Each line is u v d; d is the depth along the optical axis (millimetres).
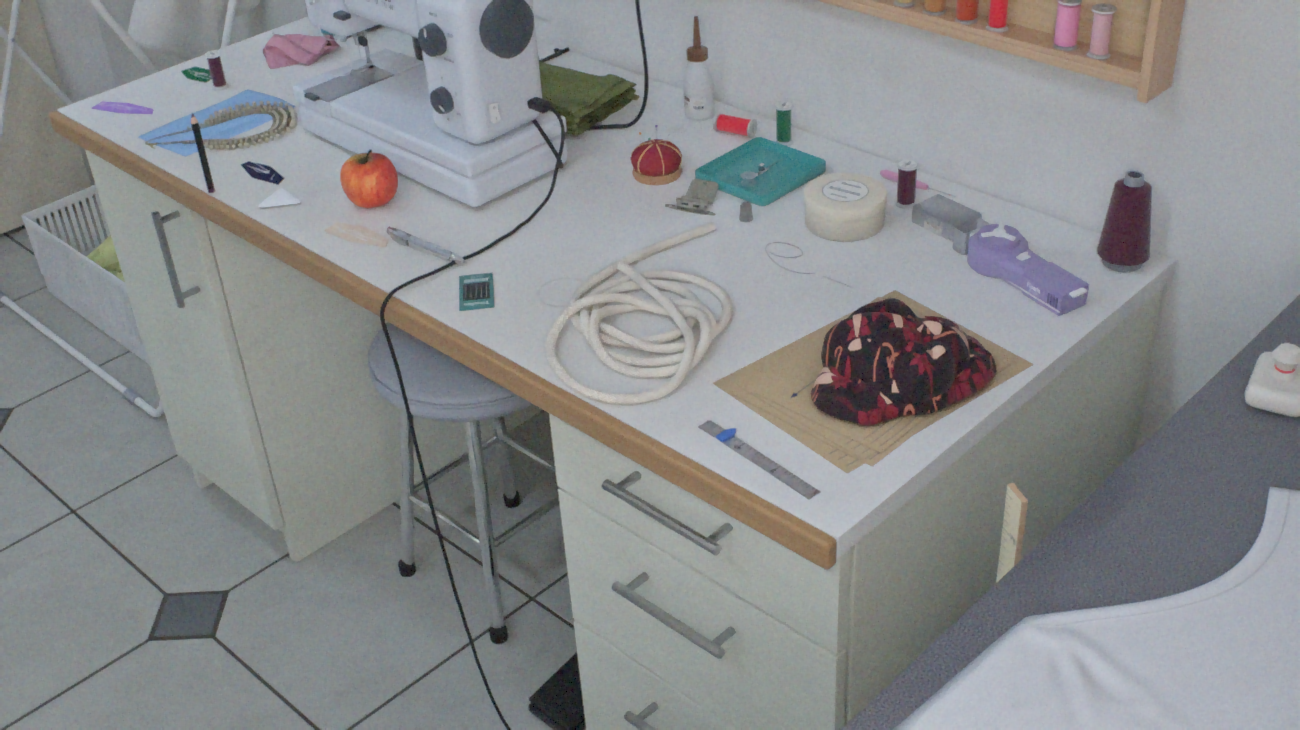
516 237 1781
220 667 2257
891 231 1744
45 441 2775
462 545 2464
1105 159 1669
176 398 2443
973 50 1731
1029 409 1531
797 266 1689
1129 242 1613
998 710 965
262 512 2394
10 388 2932
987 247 1636
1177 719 948
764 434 1429
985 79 1738
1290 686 965
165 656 2282
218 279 2125
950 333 1436
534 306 1647
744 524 1428
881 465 1379
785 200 1822
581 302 1605
